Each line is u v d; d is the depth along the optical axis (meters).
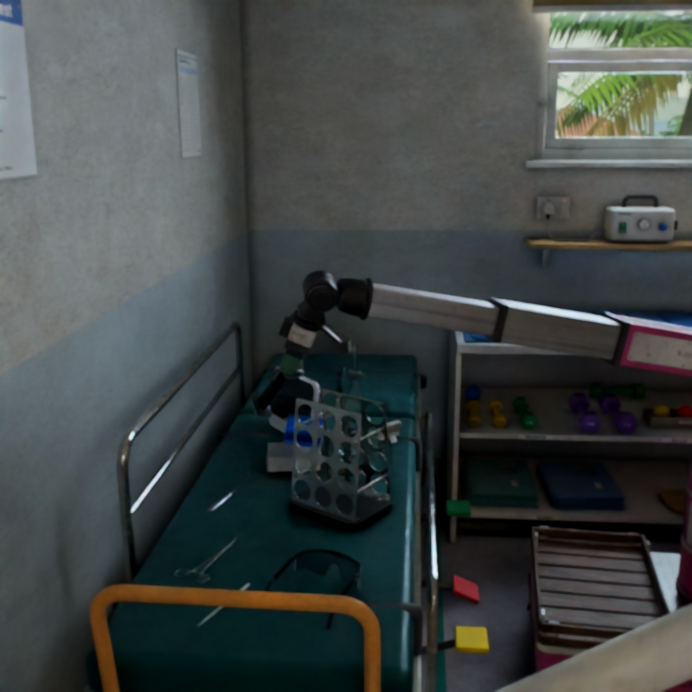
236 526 1.805
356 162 3.201
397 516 1.845
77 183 1.642
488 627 2.452
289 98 3.165
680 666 0.581
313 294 1.669
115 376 1.871
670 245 2.993
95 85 1.723
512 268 3.245
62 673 1.600
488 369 3.360
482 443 3.445
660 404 3.126
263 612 1.479
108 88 1.796
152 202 2.112
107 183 1.802
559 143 3.155
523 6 2.994
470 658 2.307
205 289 2.659
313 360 3.106
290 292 3.362
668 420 2.876
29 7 1.421
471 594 2.312
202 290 2.622
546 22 3.046
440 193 3.199
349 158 3.200
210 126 2.686
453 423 2.897
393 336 3.365
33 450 1.470
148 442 2.111
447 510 2.636
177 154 2.323
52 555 1.552
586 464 3.200
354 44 3.089
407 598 1.525
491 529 2.998
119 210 1.878
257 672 1.334
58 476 1.575
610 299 3.236
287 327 1.737
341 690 1.322
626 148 3.168
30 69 1.431
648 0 2.904
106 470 1.824
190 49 2.433
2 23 1.321
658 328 1.820
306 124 3.183
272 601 1.211
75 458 1.654
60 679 1.591
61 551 1.592
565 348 1.798
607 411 3.022
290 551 1.695
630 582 2.195
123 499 1.666
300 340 1.712
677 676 0.585
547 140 3.156
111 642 1.392
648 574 2.232
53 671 1.559
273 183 3.255
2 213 1.345
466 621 2.484
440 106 3.115
